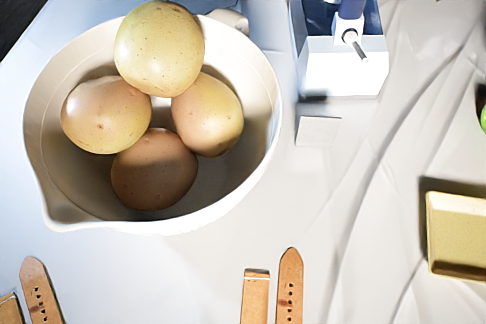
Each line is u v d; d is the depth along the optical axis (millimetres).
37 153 339
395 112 492
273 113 363
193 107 378
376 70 461
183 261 411
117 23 390
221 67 422
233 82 423
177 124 395
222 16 388
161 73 346
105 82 360
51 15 552
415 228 425
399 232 423
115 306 392
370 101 499
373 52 455
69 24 551
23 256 415
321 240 420
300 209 436
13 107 490
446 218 424
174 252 416
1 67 511
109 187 425
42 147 352
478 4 573
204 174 451
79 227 294
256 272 406
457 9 569
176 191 400
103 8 570
